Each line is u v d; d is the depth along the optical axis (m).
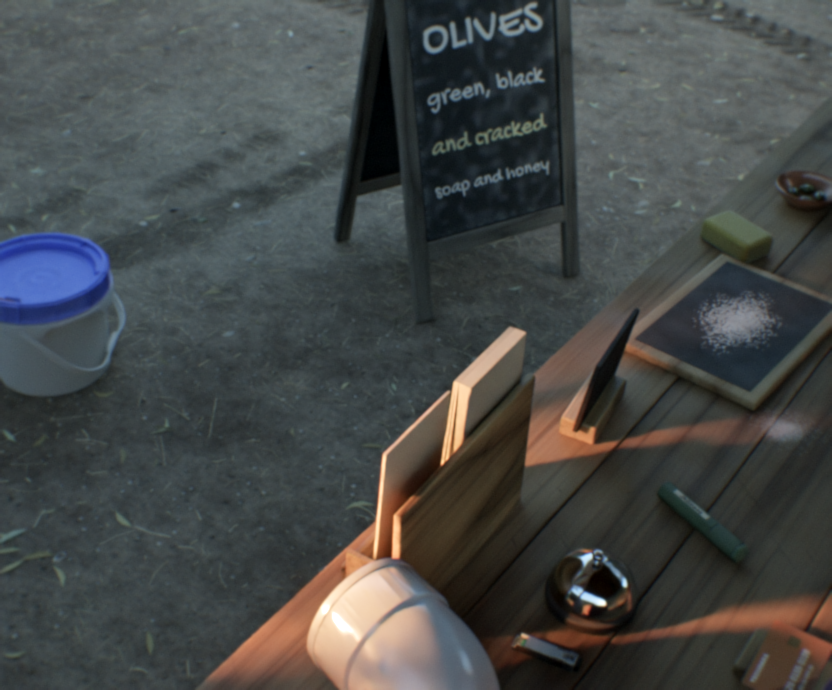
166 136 3.826
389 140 3.163
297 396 2.809
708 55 4.492
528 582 1.142
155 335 2.981
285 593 2.327
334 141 3.841
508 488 1.185
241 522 2.475
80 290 2.647
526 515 1.214
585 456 1.288
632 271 3.290
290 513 2.501
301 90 4.135
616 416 1.343
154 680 2.155
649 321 1.472
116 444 2.654
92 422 2.711
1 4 4.656
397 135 2.864
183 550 2.408
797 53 4.544
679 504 1.212
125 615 2.270
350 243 3.349
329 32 4.549
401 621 0.910
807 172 1.767
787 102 4.194
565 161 3.115
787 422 1.346
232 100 4.052
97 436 2.673
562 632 1.095
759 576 1.158
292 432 2.704
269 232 3.385
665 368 1.412
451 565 1.121
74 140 3.784
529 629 1.096
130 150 3.743
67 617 2.262
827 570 1.168
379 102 3.041
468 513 1.111
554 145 3.089
